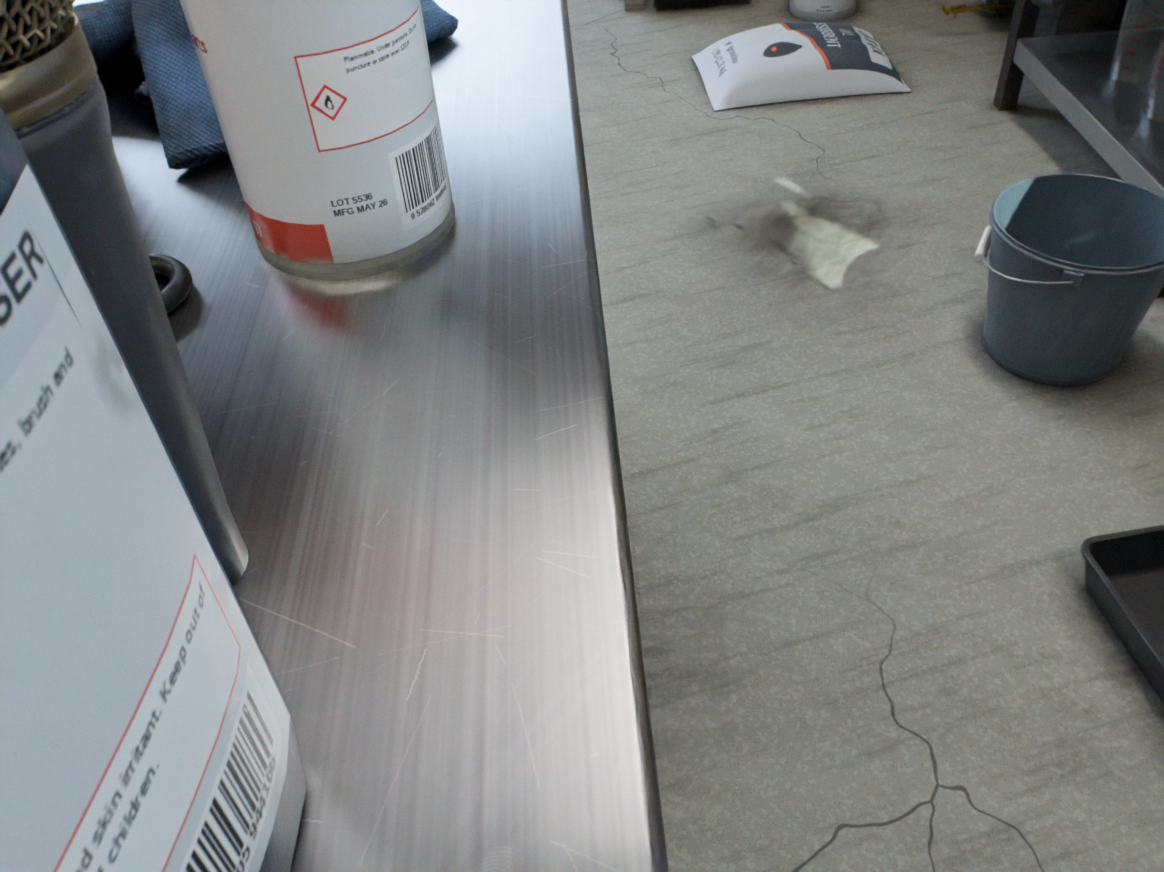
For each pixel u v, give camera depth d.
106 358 0.121
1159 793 1.108
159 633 0.129
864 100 2.410
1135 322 1.528
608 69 2.634
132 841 0.123
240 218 0.351
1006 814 1.101
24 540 0.102
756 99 2.415
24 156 0.116
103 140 0.161
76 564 0.111
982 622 1.288
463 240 0.331
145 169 0.383
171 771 0.132
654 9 2.928
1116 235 1.632
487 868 0.176
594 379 0.274
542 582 0.223
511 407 0.267
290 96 0.278
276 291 0.315
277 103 0.279
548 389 0.272
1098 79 2.120
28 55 0.144
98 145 0.159
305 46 0.269
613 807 0.183
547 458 0.252
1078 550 1.365
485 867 0.176
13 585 0.101
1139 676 1.217
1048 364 1.584
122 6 0.429
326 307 0.307
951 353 1.690
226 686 0.149
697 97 2.477
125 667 0.121
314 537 0.237
